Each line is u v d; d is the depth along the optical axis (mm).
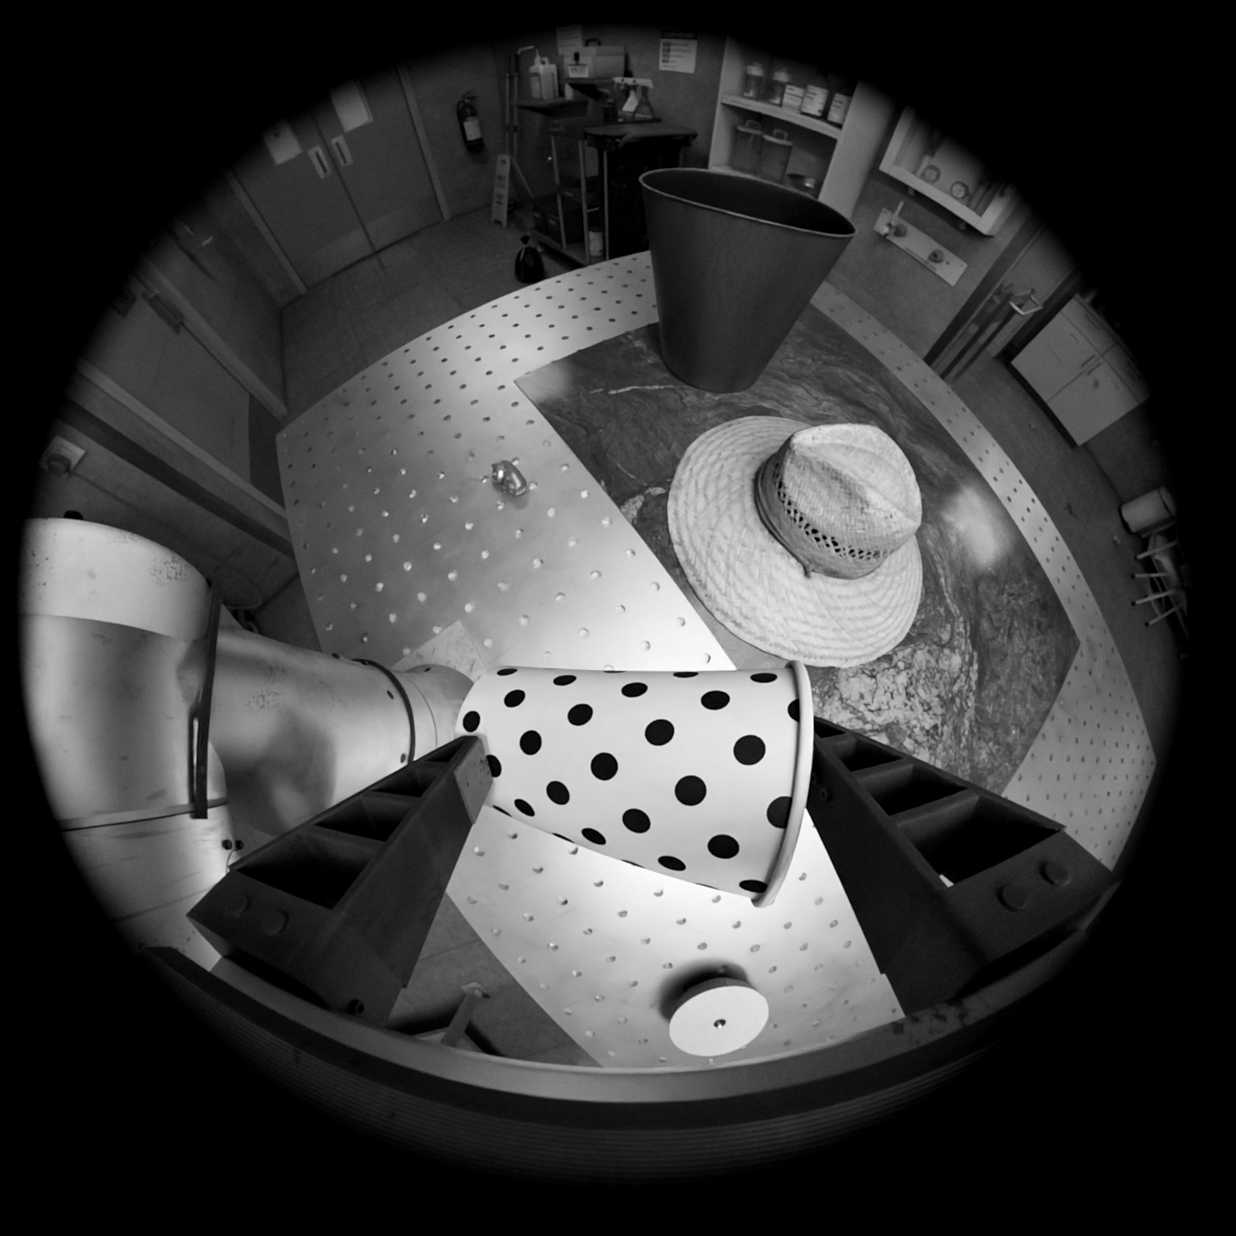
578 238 1773
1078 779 358
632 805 86
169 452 672
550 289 635
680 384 547
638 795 86
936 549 472
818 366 566
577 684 112
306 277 2028
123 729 59
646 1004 330
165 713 77
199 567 968
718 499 462
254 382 1374
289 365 1832
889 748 67
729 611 444
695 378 523
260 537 1107
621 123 941
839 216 277
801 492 363
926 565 466
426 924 55
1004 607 445
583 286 635
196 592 105
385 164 1569
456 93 1280
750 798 76
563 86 1109
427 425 542
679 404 535
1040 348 1429
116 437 466
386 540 492
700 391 543
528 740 101
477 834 396
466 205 2270
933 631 440
